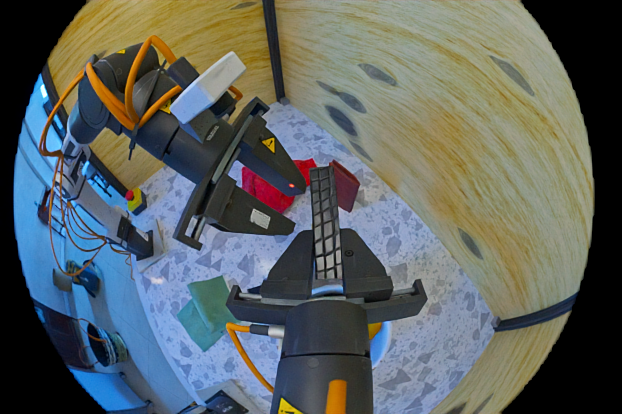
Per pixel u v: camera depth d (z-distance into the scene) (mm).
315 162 605
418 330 341
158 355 759
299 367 73
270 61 624
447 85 234
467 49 152
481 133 223
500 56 104
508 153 184
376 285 124
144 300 390
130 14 160
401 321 361
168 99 99
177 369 290
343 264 156
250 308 124
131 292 996
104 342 481
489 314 303
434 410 167
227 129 137
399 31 235
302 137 664
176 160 121
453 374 235
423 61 244
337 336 87
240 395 264
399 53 273
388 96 371
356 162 599
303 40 457
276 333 112
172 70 68
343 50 380
